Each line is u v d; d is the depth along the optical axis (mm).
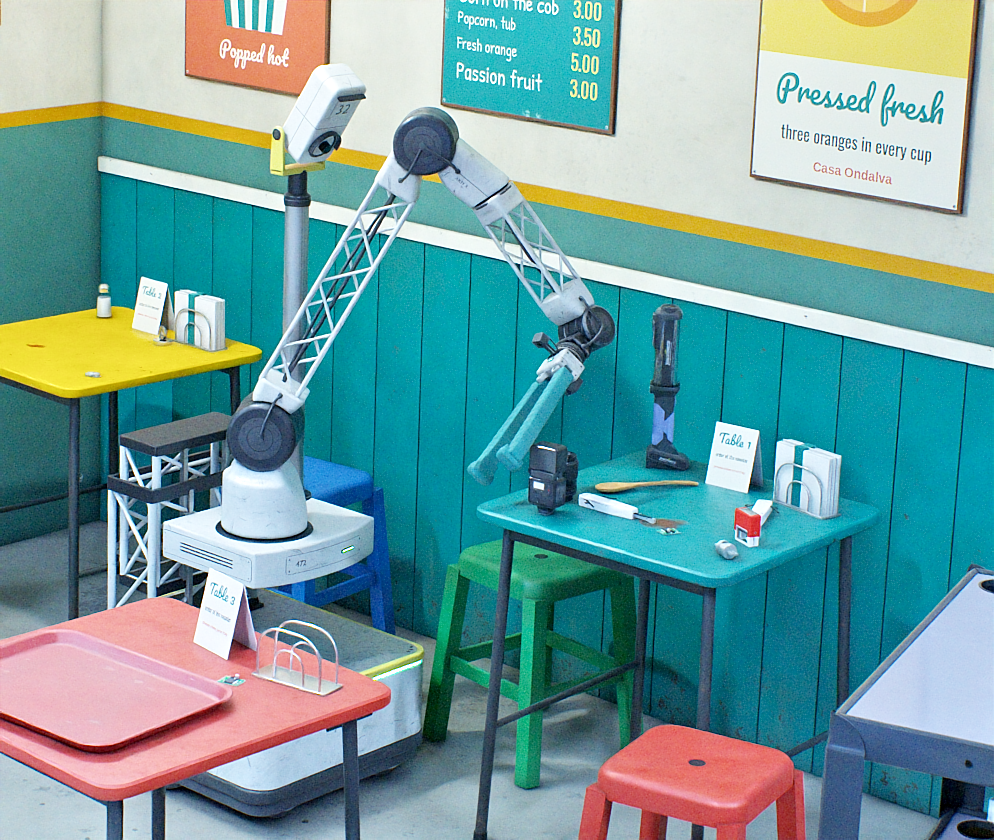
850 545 5173
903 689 3322
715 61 5547
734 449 5270
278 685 4153
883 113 5265
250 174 6596
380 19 6202
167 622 4417
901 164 5255
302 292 5563
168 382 6927
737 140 5540
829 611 5554
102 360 6116
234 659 4258
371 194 5231
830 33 5322
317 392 6538
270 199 6533
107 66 6913
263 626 5646
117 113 6914
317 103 5376
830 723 3222
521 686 5514
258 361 6670
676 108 5638
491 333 6099
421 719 5890
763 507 5090
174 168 6792
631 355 5818
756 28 5461
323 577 6631
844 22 5294
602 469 5377
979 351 5190
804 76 5382
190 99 6709
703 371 5686
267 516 5374
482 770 5232
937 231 5236
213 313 6207
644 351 5791
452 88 6061
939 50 5153
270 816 5330
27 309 6891
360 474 6192
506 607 5149
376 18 6210
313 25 6342
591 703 6016
